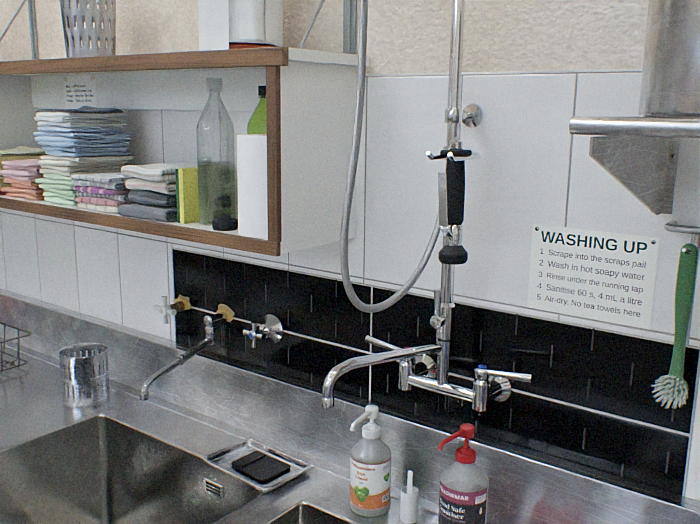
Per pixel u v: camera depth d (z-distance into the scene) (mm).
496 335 1361
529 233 1289
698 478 1180
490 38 1282
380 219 1479
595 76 1177
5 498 1686
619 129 833
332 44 1490
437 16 1337
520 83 1255
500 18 1265
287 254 1653
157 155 1872
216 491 1624
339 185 1457
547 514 1310
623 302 1206
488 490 1378
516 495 1343
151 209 1565
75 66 1609
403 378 1402
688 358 1160
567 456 1313
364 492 1401
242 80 1624
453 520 1278
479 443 1375
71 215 1720
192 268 1859
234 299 1783
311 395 1619
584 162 1210
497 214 1320
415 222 1430
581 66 1194
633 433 1233
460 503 1266
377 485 1398
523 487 1331
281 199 1325
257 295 1732
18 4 2157
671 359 1176
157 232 1535
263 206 1361
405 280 1466
